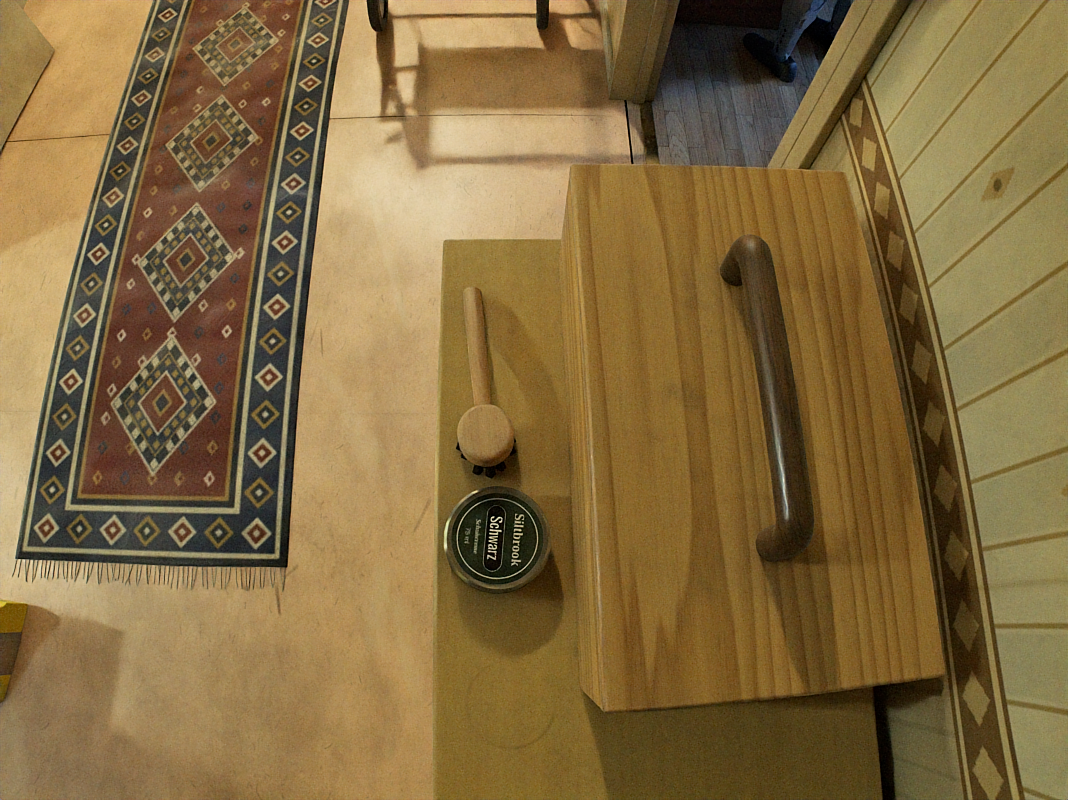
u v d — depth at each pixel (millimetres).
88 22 1879
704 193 443
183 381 1478
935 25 396
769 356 356
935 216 414
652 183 444
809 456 383
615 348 403
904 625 350
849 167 530
